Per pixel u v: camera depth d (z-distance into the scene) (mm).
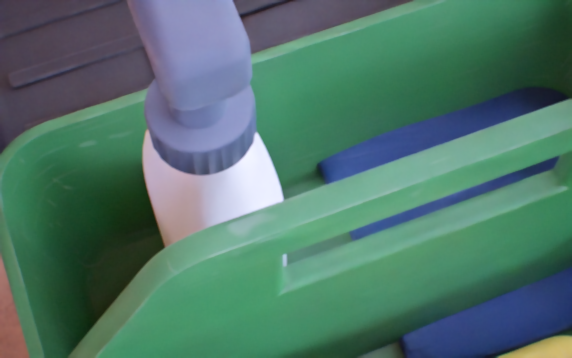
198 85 310
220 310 385
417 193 355
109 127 475
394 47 506
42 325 432
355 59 503
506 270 490
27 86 603
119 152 494
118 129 478
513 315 528
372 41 495
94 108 466
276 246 349
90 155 487
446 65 537
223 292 369
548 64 568
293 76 495
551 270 523
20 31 617
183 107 320
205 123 370
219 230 340
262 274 368
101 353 379
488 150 352
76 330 497
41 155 471
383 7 626
